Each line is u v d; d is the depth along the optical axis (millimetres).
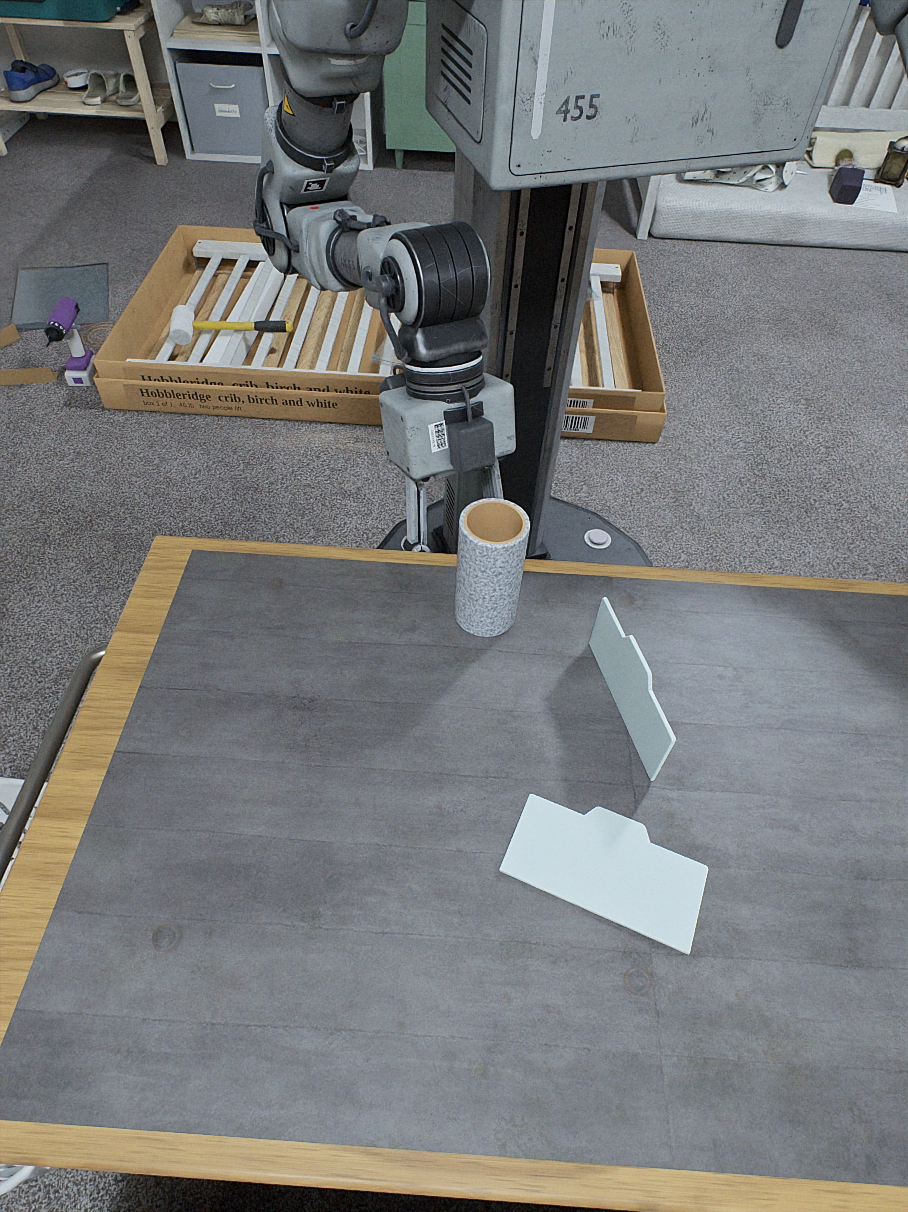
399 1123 375
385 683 542
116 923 431
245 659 551
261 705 527
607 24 515
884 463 1891
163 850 459
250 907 439
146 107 2760
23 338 2123
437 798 487
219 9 2676
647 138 584
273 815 476
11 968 415
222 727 515
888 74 2822
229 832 468
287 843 465
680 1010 412
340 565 614
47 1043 392
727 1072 394
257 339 2137
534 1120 378
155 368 1840
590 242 866
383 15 528
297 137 650
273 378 1844
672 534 1704
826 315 2349
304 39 533
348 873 454
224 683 538
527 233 826
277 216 725
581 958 427
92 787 485
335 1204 930
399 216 2697
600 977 421
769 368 2149
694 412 2002
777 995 418
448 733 517
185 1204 926
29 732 1332
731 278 2482
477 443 577
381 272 546
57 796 480
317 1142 369
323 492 1756
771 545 1692
